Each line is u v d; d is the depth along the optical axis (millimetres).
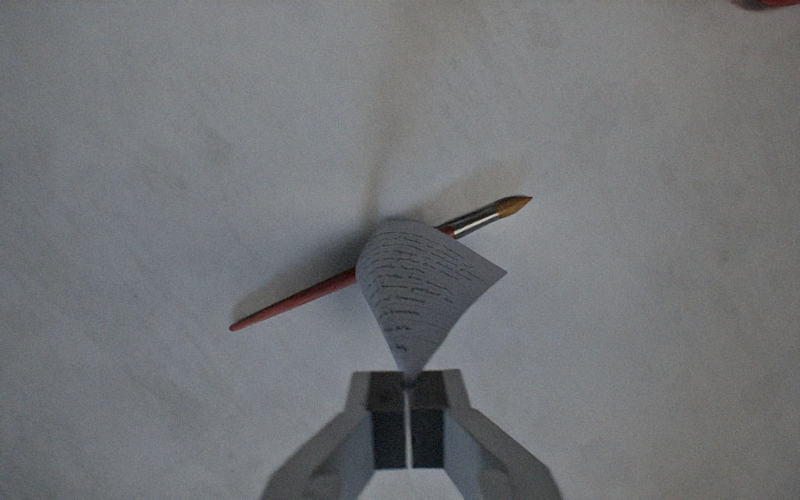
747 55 221
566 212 232
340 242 230
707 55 221
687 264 239
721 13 217
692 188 232
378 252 179
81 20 207
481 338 242
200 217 225
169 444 246
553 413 252
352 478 76
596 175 229
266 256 230
